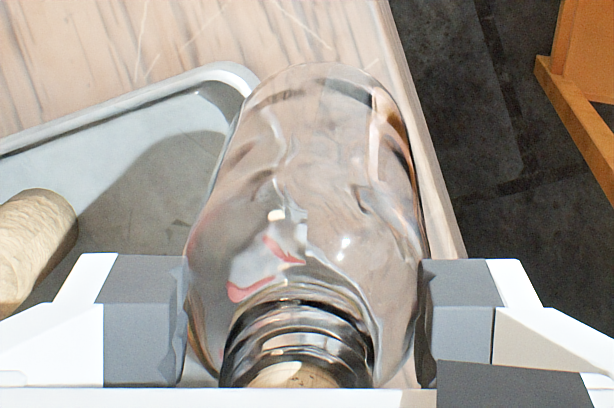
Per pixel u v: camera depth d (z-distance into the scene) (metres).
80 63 0.266
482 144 1.144
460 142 1.145
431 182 0.268
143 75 0.266
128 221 0.268
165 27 0.264
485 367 0.085
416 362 0.131
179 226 0.268
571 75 0.974
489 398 0.077
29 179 0.268
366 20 0.261
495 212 1.155
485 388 0.080
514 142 1.142
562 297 1.166
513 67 1.130
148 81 0.266
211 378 0.273
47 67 0.267
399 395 0.082
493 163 1.146
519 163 1.145
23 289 0.230
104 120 0.263
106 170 0.266
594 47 0.969
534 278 1.165
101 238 0.269
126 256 0.126
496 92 1.135
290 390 0.082
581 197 1.147
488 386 0.080
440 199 0.272
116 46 0.265
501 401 0.077
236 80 0.246
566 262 1.160
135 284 0.118
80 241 0.269
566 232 1.154
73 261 0.270
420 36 1.129
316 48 0.263
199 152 0.264
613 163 0.677
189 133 0.264
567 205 1.150
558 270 1.162
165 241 0.268
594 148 0.730
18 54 0.267
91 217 0.268
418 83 1.137
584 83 0.974
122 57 0.266
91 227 0.269
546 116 1.136
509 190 1.152
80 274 0.119
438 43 1.129
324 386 0.107
